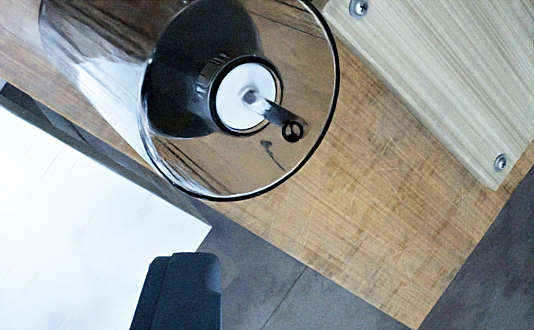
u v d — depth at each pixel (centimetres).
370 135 49.4
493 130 53.8
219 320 9.6
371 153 50.1
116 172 49.1
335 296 189.0
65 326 51.4
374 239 53.7
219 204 44.5
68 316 51.2
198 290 10.3
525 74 53.5
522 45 52.0
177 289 10.2
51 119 78.3
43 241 48.0
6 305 48.2
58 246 48.7
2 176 44.7
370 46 44.1
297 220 48.6
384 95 48.7
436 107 49.4
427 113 49.1
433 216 56.6
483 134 53.4
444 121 50.4
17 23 33.8
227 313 170.1
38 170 45.9
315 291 184.0
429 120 49.5
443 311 219.4
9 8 33.4
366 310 198.4
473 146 53.2
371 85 47.7
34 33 34.4
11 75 34.6
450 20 47.0
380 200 52.4
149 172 60.3
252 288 171.5
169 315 9.6
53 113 78.7
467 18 47.8
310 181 48.0
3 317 48.4
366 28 43.4
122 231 51.1
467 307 226.0
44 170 46.1
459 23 47.6
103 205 49.5
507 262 229.1
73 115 37.1
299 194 47.8
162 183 60.6
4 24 33.5
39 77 35.4
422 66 47.2
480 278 223.9
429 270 58.9
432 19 46.1
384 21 44.0
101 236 50.3
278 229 48.0
